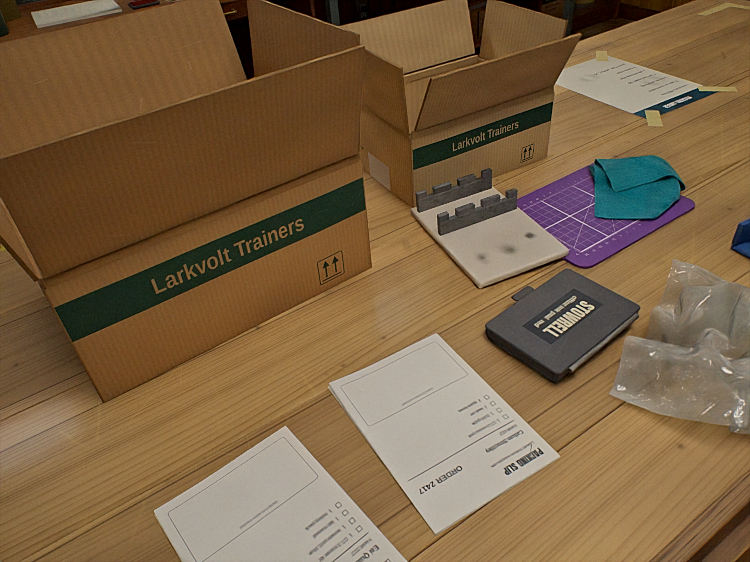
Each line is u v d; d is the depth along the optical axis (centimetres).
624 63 97.5
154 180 40.9
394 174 68.9
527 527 38.1
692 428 42.9
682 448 41.7
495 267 57.3
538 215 64.8
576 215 64.3
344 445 43.9
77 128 56.8
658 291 54.4
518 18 71.7
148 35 58.8
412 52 75.0
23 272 63.9
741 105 82.7
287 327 54.2
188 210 44.5
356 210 55.1
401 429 44.4
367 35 71.8
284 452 43.5
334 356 51.0
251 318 53.8
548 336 48.8
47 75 55.0
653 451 41.7
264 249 50.8
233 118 41.5
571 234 61.6
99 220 40.3
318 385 48.6
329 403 47.0
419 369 48.8
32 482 43.4
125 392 49.5
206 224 46.4
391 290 57.2
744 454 41.0
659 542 36.8
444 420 44.7
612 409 44.7
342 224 54.9
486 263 57.9
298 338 53.0
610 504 38.9
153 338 48.4
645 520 37.9
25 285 62.1
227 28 62.7
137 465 43.8
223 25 62.4
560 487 40.1
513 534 37.8
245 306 52.6
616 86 90.6
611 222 62.8
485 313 53.8
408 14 73.5
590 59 100.2
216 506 40.6
